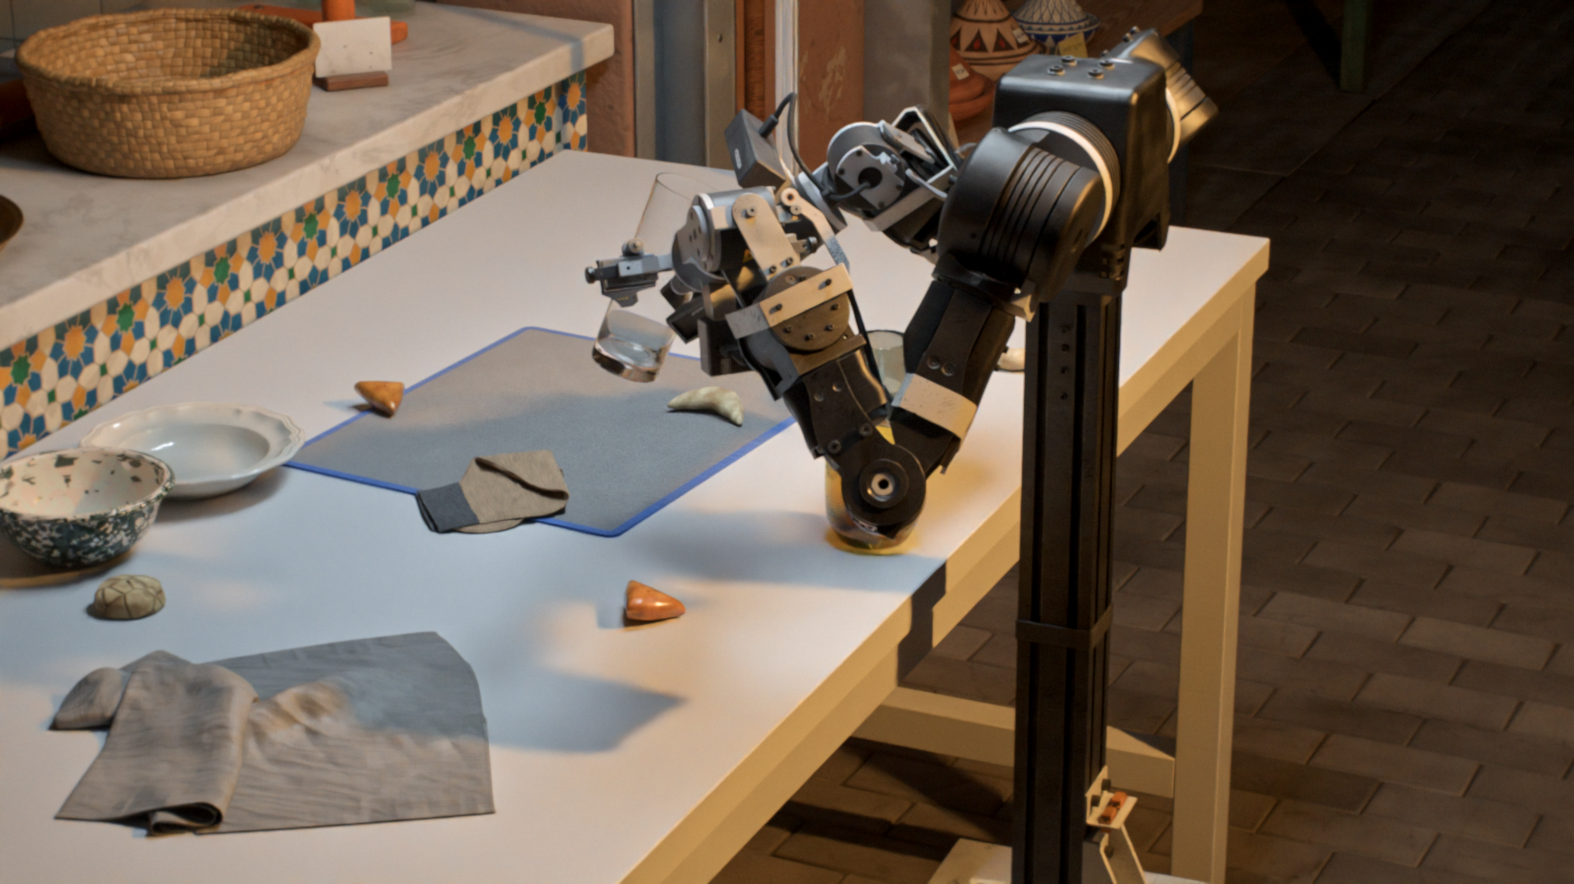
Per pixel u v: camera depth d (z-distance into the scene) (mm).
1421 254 6059
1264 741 4213
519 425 2969
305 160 3398
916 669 4415
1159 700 4326
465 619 2586
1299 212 6303
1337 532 4849
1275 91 7106
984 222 2339
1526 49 7440
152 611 2591
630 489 2827
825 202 2617
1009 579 4692
